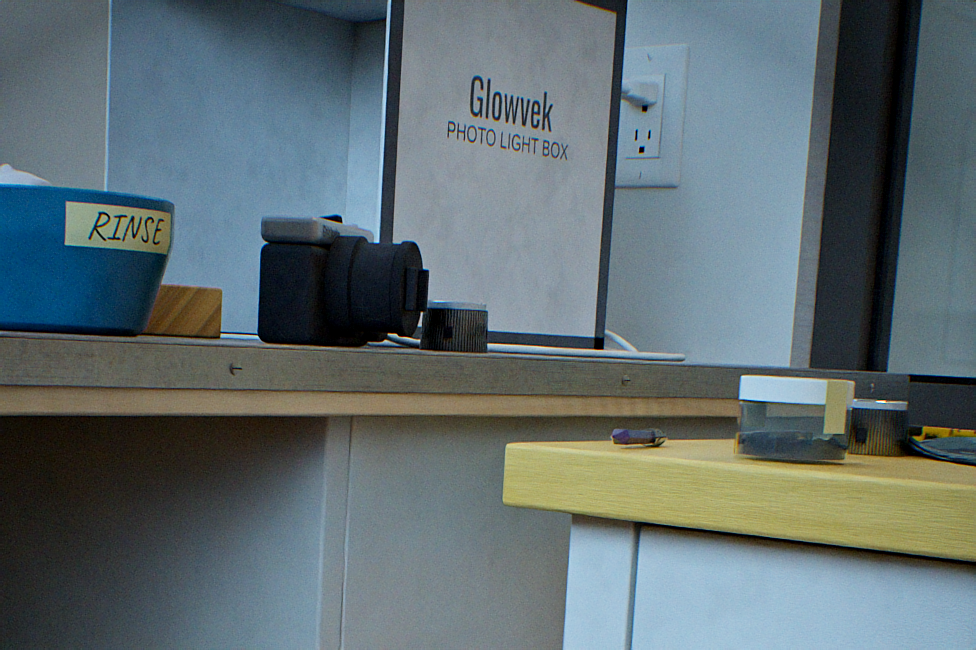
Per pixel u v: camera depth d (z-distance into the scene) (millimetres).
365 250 945
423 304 965
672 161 1536
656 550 858
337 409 864
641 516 826
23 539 1061
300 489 921
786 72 1470
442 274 1176
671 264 1552
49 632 1054
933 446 985
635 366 1049
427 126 1144
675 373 1082
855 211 1477
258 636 949
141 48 1279
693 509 809
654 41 1542
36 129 1380
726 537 834
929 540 741
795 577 814
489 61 1181
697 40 1517
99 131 1426
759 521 789
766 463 808
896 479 749
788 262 1484
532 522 1049
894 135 1468
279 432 926
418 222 1150
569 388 1002
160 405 779
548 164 1244
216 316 1092
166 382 777
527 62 1211
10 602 1073
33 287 818
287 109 1395
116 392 760
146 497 992
